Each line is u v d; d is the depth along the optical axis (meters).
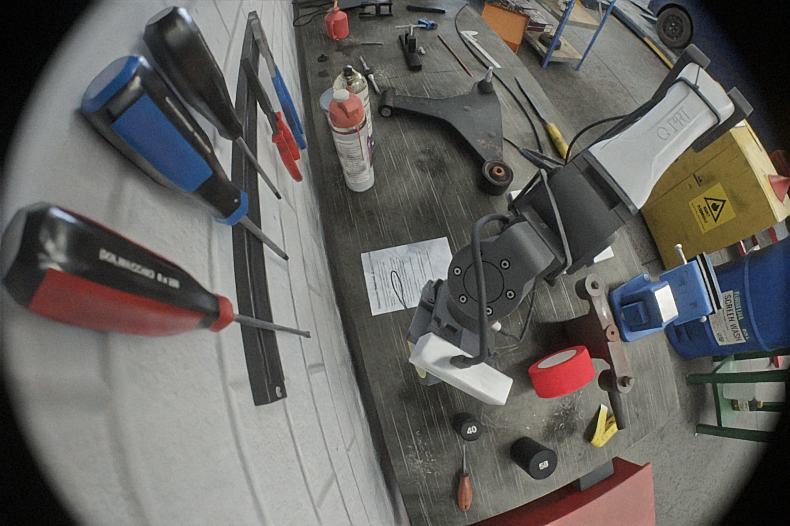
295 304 0.303
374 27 0.809
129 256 0.059
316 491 0.192
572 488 0.494
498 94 0.706
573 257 0.220
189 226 0.134
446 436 0.477
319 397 0.290
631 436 0.458
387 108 0.642
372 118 0.673
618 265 0.567
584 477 0.473
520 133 0.665
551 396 0.416
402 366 0.514
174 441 0.082
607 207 0.188
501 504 0.435
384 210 0.599
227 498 0.096
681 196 1.175
